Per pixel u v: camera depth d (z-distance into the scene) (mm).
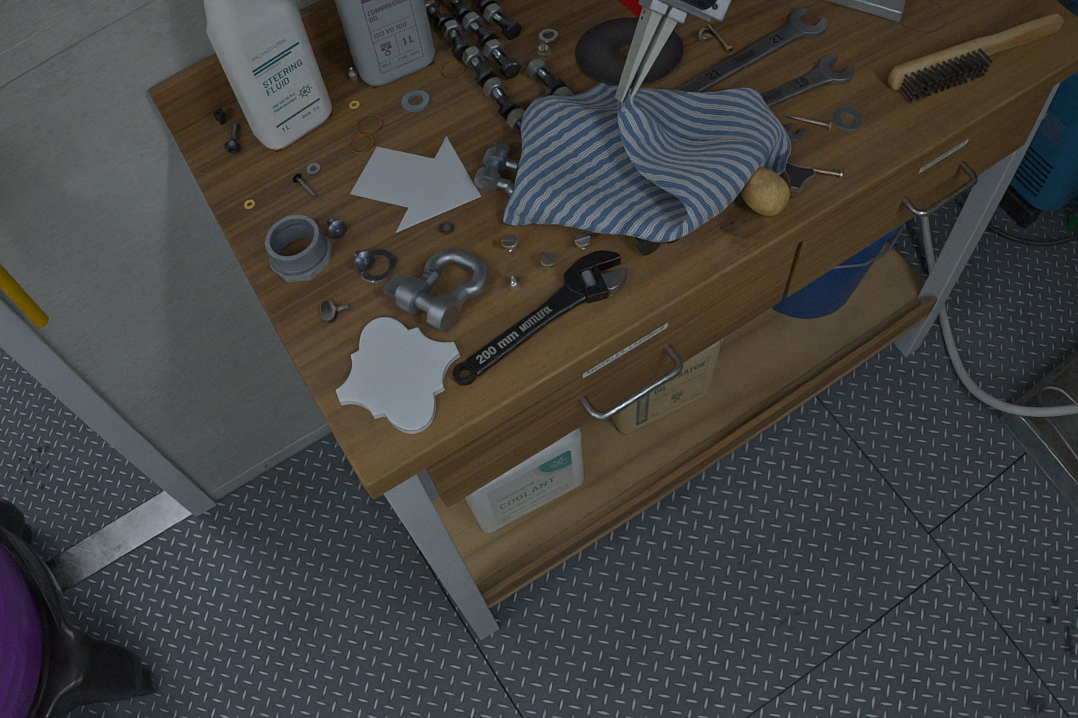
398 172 963
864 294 1631
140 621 1642
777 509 1646
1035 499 1602
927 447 1672
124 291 1196
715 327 1021
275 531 1707
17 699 1277
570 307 860
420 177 957
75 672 1374
